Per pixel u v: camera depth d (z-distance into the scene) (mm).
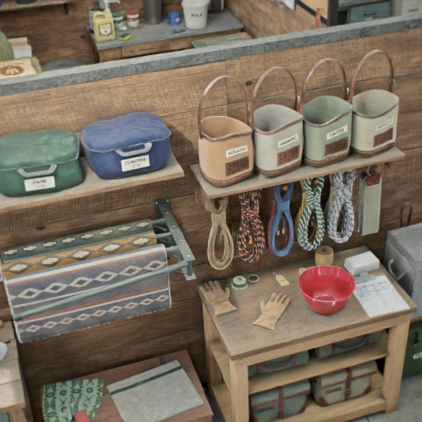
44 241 3343
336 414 4000
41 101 3077
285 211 3587
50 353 3829
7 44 5827
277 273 3944
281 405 3884
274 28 6317
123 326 3886
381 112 3529
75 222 3448
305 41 3314
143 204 3514
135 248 3330
